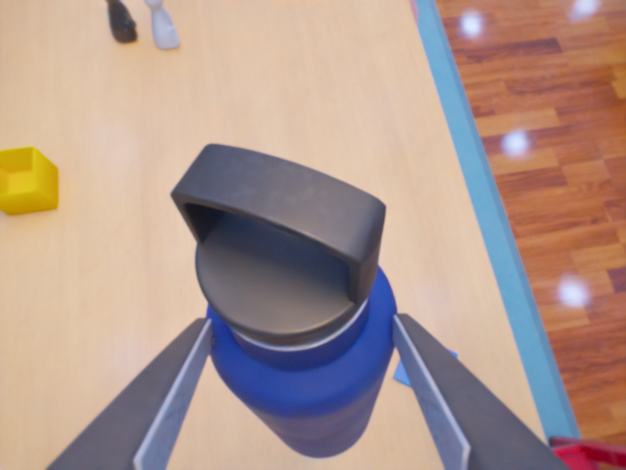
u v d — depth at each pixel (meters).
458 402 0.102
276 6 0.823
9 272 0.639
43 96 0.736
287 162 0.104
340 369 0.147
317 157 0.726
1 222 0.663
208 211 0.121
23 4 0.794
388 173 0.723
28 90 0.738
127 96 0.744
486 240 1.231
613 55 1.475
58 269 0.644
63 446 0.571
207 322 0.149
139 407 0.100
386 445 0.591
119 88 0.748
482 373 0.628
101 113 0.731
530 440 0.089
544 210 1.277
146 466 0.088
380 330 0.155
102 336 0.617
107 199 0.683
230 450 0.580
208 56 0.779
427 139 0.748
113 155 0.708
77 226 0.667
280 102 0.756
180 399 0.112
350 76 0.781
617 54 1.477
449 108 1.366
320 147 0.732
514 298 1.181
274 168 0.103
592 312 1.186
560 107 1.396
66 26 0.784
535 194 1.292
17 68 0.750
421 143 0.745
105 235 0.664
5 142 0.705
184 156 0.714
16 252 0.649
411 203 0.708
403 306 0.653
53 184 0.670
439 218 0.702
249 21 0.809
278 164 0.103
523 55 1.455
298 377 0.145
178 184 0.106
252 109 0.749
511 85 1.414
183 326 0.627
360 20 0.823
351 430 0.219
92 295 0.635
